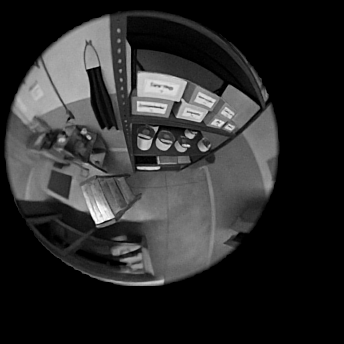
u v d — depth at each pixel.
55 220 0.392
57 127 0.773
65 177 1.066
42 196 0.645
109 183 0.719
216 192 0.919
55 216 0.478
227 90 0.330
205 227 0.686
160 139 0.520
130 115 0.278
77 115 0.681
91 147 0.788
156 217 0.913
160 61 0.309
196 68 0.292
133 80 0.436
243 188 0.399
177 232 0.732
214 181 1.045
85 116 0.719
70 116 0.620
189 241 0.579
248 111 0.339
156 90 0.191
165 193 1.138
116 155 1.463
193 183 1.225
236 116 0.536
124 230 0.760
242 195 0.375
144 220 0.882
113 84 0.464
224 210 0.585
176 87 0.174
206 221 0.758
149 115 0.285
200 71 0.301
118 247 0.434
